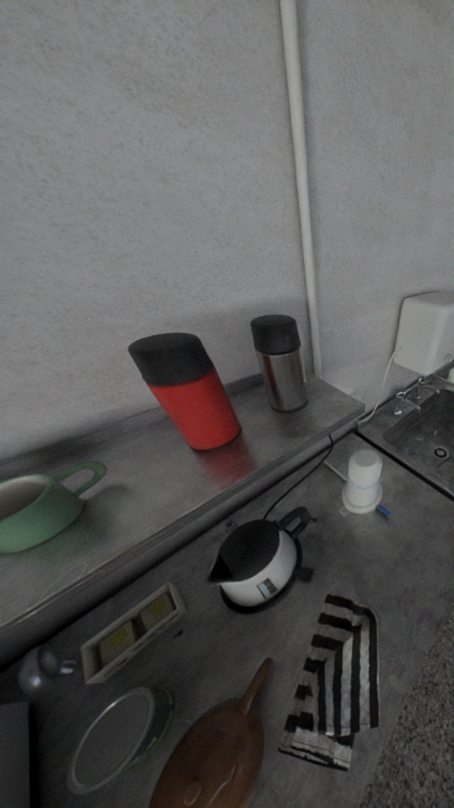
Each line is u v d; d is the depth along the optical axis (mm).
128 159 289
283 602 567
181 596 559
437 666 947
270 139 378
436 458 1247
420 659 506
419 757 779
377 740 421
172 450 403
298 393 484
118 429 415
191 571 604
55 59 230
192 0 269
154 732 386
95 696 439
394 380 1176
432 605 582
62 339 320
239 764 350
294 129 382
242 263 434
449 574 638
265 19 314
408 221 700
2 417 315
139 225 321
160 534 304
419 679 916
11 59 216
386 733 428
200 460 391
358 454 676
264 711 438
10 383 306
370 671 482
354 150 483
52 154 252
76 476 352
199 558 629
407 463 939
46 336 309
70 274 299
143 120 283
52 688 443
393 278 778
